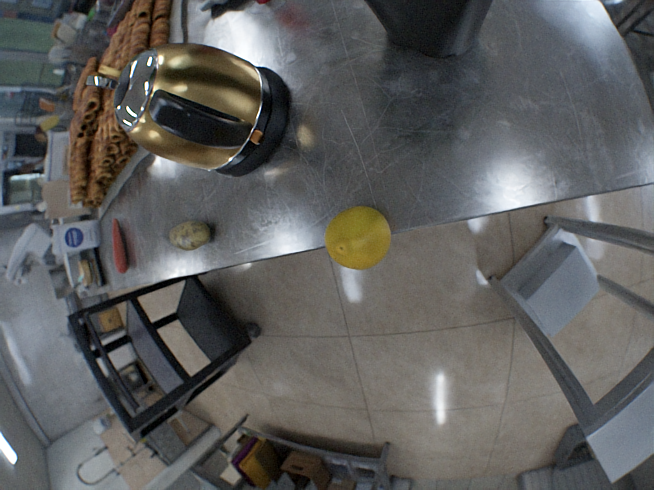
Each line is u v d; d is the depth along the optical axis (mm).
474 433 1046
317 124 229
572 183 139
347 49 196
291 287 1335
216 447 1455
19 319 1514
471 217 192
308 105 228
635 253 509
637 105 70
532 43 117
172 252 384
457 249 944
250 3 221
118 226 477
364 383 1281
